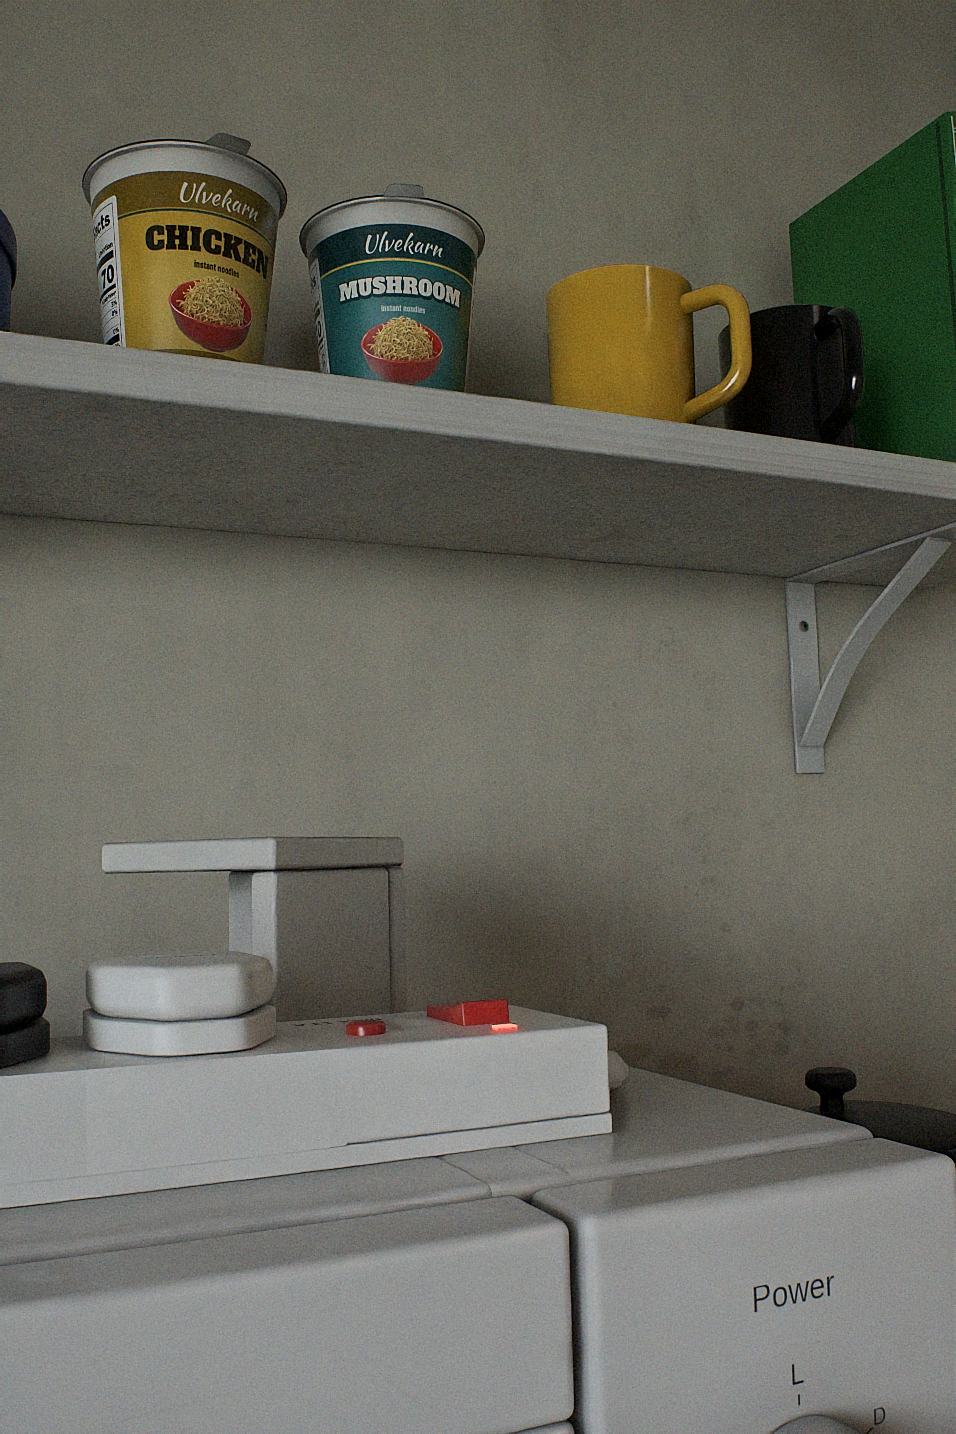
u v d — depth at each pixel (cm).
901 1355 30.8
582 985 79.3
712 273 90.2
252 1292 24.6
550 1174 31.2
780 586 89.4
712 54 92.7
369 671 75.9
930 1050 90.2
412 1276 26.0
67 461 59.5
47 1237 26.5
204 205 56.5
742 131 93.0
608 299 66.3
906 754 92.4
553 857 79.5
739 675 87.0
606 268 66.5
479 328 81.7
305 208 77.6
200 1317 24.1
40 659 68.1
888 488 68.1
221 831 71.1
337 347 62.6
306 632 74.5
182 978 31.9
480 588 79.6
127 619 70.3
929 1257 31.5
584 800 80.9
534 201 84.6
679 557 82.5
